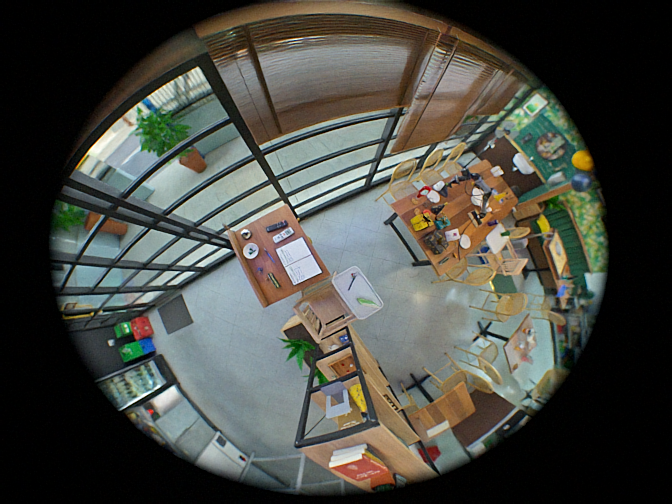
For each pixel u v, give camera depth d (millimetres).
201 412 1356
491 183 1441
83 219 1235
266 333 1784
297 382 1617
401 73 465
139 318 1577
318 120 644
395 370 1641
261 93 399
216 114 1845
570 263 1230
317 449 248
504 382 1380
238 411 1434
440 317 1795
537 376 1254
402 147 1261
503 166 2026
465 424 886
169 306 1820
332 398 566
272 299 924
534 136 1123
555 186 999
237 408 1450
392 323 1803
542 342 1479
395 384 1583
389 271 1954
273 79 356
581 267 1012
